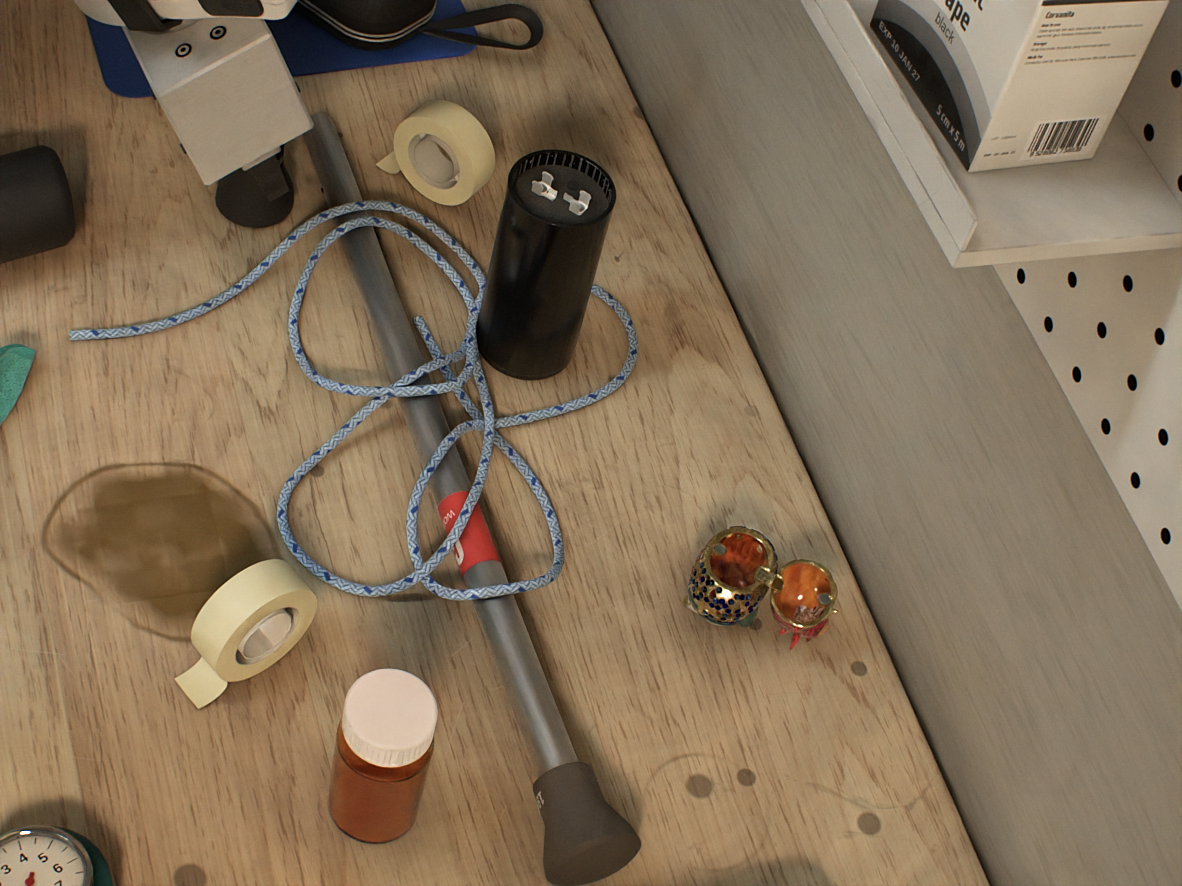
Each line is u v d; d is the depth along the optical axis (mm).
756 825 814
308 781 785
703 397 964
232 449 885
